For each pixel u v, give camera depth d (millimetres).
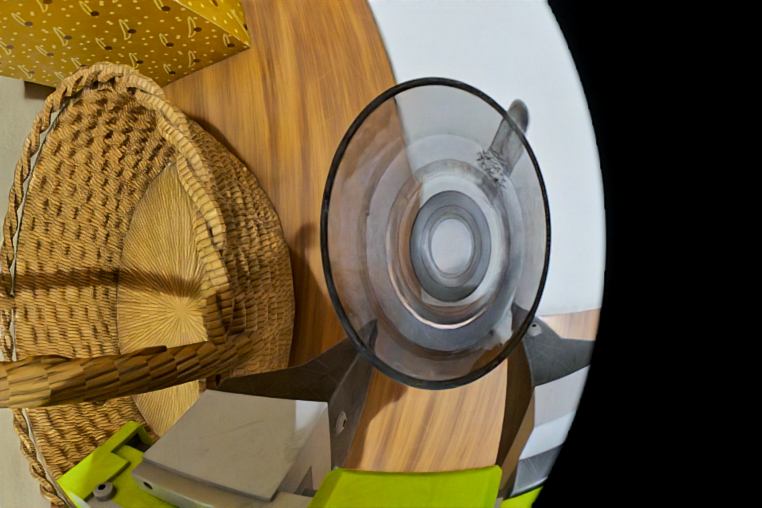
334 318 193
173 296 311
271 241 202
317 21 195
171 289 314
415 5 121
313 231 212
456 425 100
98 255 378
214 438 75
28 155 315
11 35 253
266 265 182
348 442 77
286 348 208
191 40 254
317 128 207
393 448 136
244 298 159
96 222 366
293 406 71
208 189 153
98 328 376
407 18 130
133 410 341
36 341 353
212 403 88
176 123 165
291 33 216
